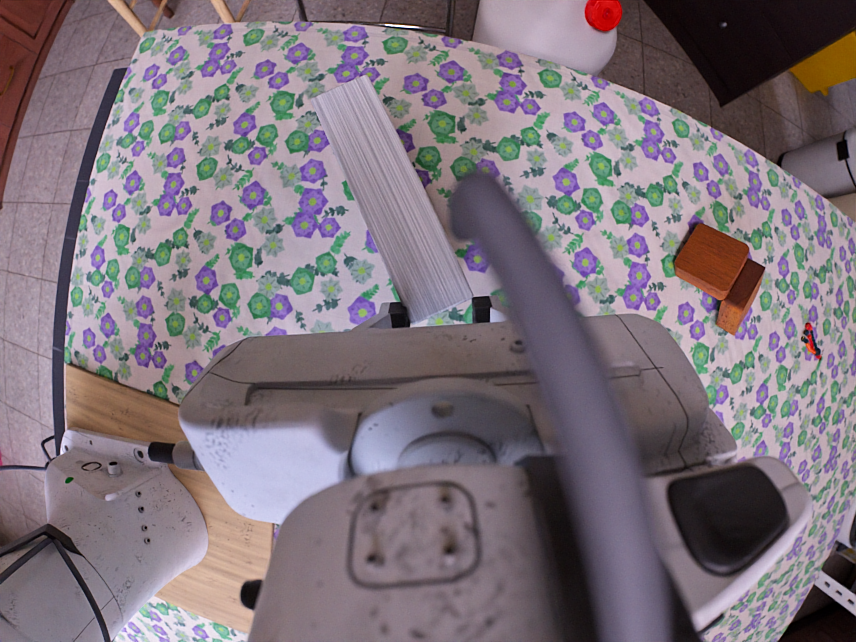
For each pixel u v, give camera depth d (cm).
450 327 16.2
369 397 12.9
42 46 90.1
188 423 10.6
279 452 10.5
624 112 31.9
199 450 11.0
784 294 33.1
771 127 101.5
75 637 13.5
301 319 32.8
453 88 31.7
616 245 32.7
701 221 32.6
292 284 32.6
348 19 98.7
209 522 33.1
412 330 16.2
